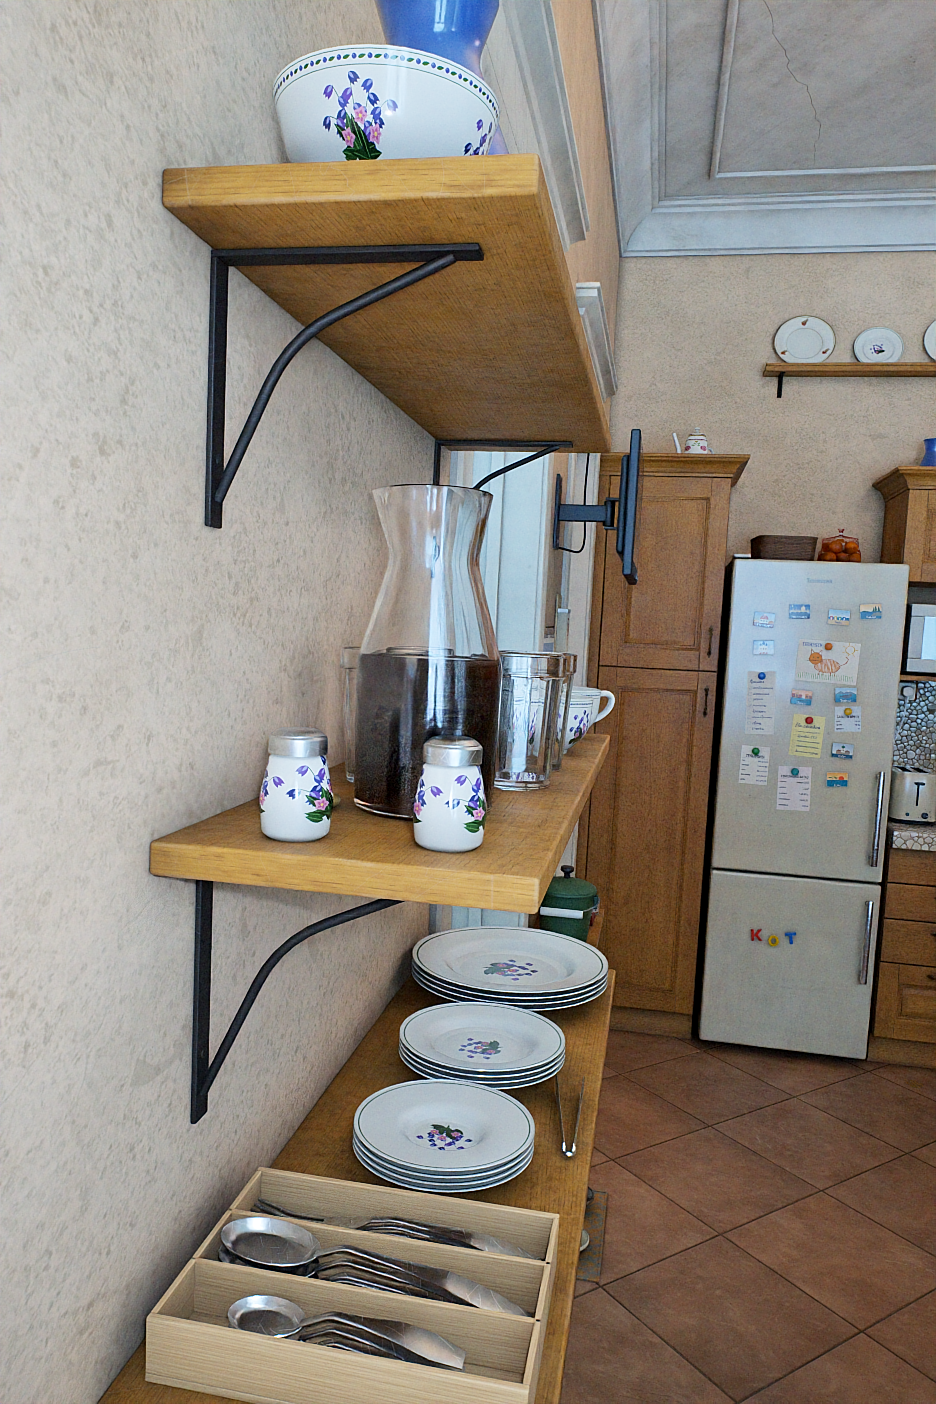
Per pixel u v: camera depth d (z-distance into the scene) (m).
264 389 0.596
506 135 1.430
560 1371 0.586
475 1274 0.631
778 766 3.670
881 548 4.144
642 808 3.830
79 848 0.495
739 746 3.691
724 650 3.830
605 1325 2.284
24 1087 0.463
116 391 0.501
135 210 0.508
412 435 1.075
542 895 0.541
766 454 4.204
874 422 4.112
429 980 1.131
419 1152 0.756
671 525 3.722
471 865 0.542
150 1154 0.591
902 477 3.745
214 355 0.596
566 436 1.118
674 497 3.715
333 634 0.859
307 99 0.534
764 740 3.672
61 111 0.443
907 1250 2.621
